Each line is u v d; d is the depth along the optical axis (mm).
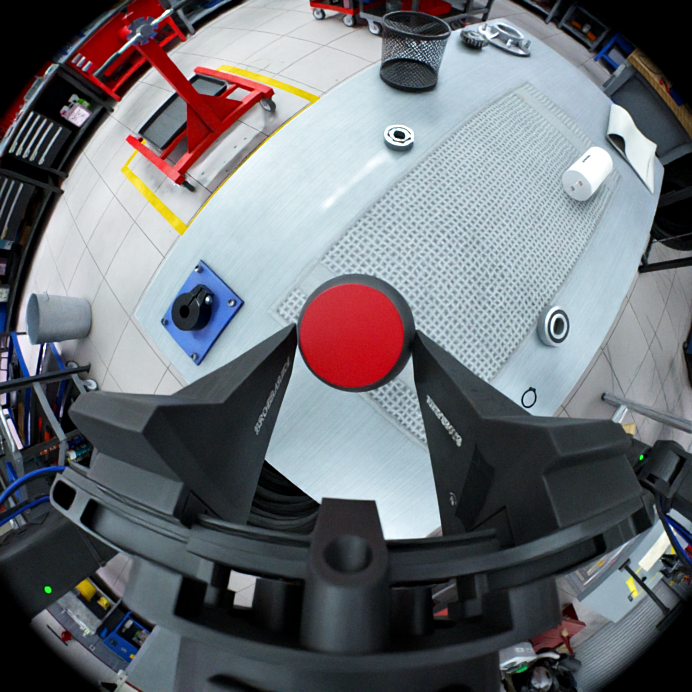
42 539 60
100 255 1210
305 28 935
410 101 229
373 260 253
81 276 1239
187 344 272
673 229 691
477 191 237
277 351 87
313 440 280
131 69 851
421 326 257
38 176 992
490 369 257
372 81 228
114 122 1089
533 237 237
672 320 989
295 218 256
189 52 981
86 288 1244
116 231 1186
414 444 273
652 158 180
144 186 1143
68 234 1219
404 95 228
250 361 76
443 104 226
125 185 1149
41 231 1242
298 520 788
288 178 251
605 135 200
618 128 170
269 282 265
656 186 196
